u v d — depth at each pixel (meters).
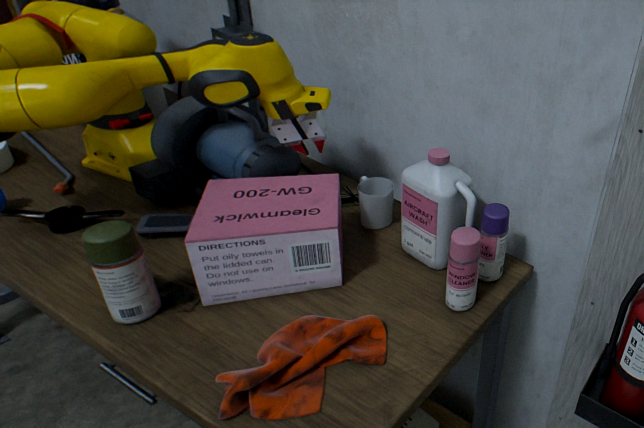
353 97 1.277
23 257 0.918
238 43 0.913
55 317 0.850
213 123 1.131
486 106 1.117
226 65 0.915
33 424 1.427
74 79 0.820
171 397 0.769
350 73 1.247
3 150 1.088
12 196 1.037
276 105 0.994
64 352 1.622
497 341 1.268
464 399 1.657
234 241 0.873
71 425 1.447
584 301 1.180
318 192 1.023
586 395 1.147
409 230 1.112
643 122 0.929
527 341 1.398
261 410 0.766
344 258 1.096
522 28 1.000
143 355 0.811
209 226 0.874
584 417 1.093
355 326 0.907
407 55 1.151
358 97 1.270
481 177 1.212
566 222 1.163
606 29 0.932
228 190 0.967
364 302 1.004
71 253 0.949
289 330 0.872
